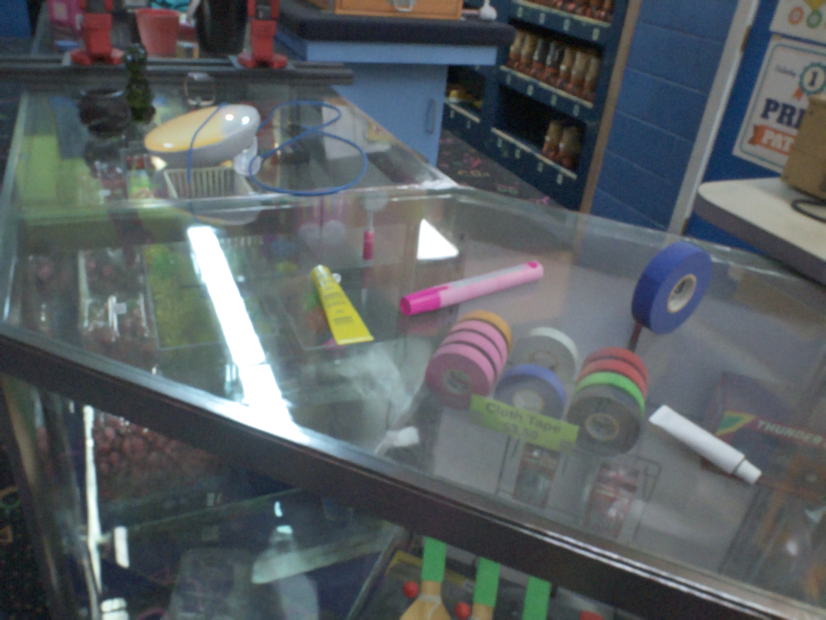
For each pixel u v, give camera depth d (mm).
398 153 1203
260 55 1474
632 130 3219
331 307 680
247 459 555
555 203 3825
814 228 952
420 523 512
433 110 2407
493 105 4312
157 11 1739
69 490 1037
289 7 2088
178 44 2658
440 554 1054
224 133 955
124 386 574
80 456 1794
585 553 464
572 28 3524
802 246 886
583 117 3533
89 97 1061
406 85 2319
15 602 1412
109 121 1080
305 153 1510
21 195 893
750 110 2620
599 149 3450
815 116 1044
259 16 1439
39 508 735
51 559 775
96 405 601
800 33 2393
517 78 4038
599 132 3434
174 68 1456
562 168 3771
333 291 697
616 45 3240
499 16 4124
